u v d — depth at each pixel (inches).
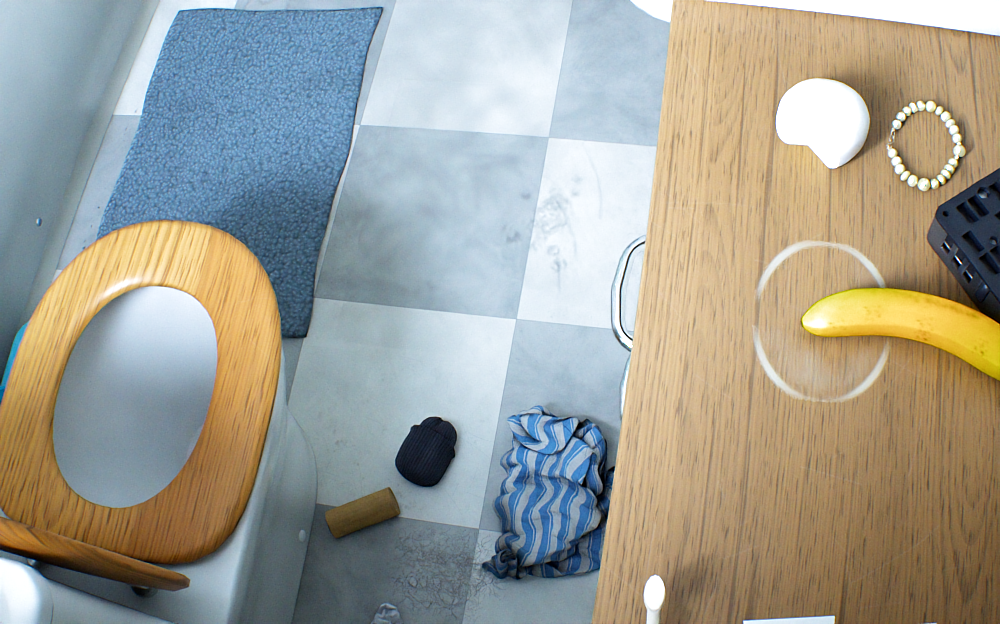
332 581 58.94
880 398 25.86
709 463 25.79
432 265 66.42
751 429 26.00
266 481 46.15
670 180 29.15
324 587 58.84
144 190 71.37
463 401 62.49
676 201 28.86
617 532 25.38
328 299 66.37
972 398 25.50
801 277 27.49
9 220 62.43
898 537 24.35
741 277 27.71
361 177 69.78
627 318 63.35
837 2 30.10
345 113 71.64
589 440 58.53
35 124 63.93
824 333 26.14
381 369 63.97
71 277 49.61
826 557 24.42
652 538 25.21
